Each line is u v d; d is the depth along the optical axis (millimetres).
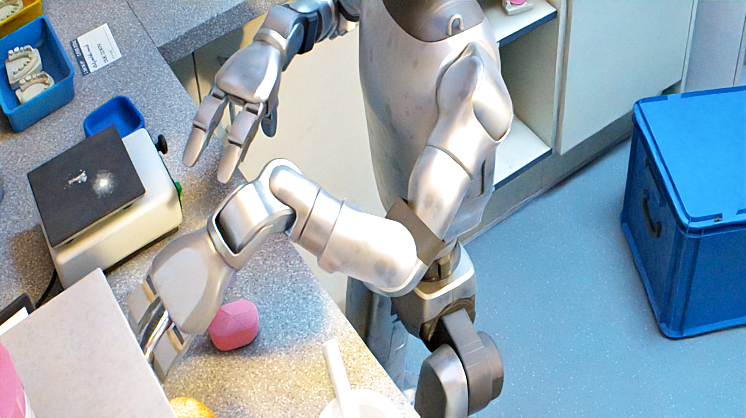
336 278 2149
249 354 1133
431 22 1147
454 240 1413
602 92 2563
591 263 2572
